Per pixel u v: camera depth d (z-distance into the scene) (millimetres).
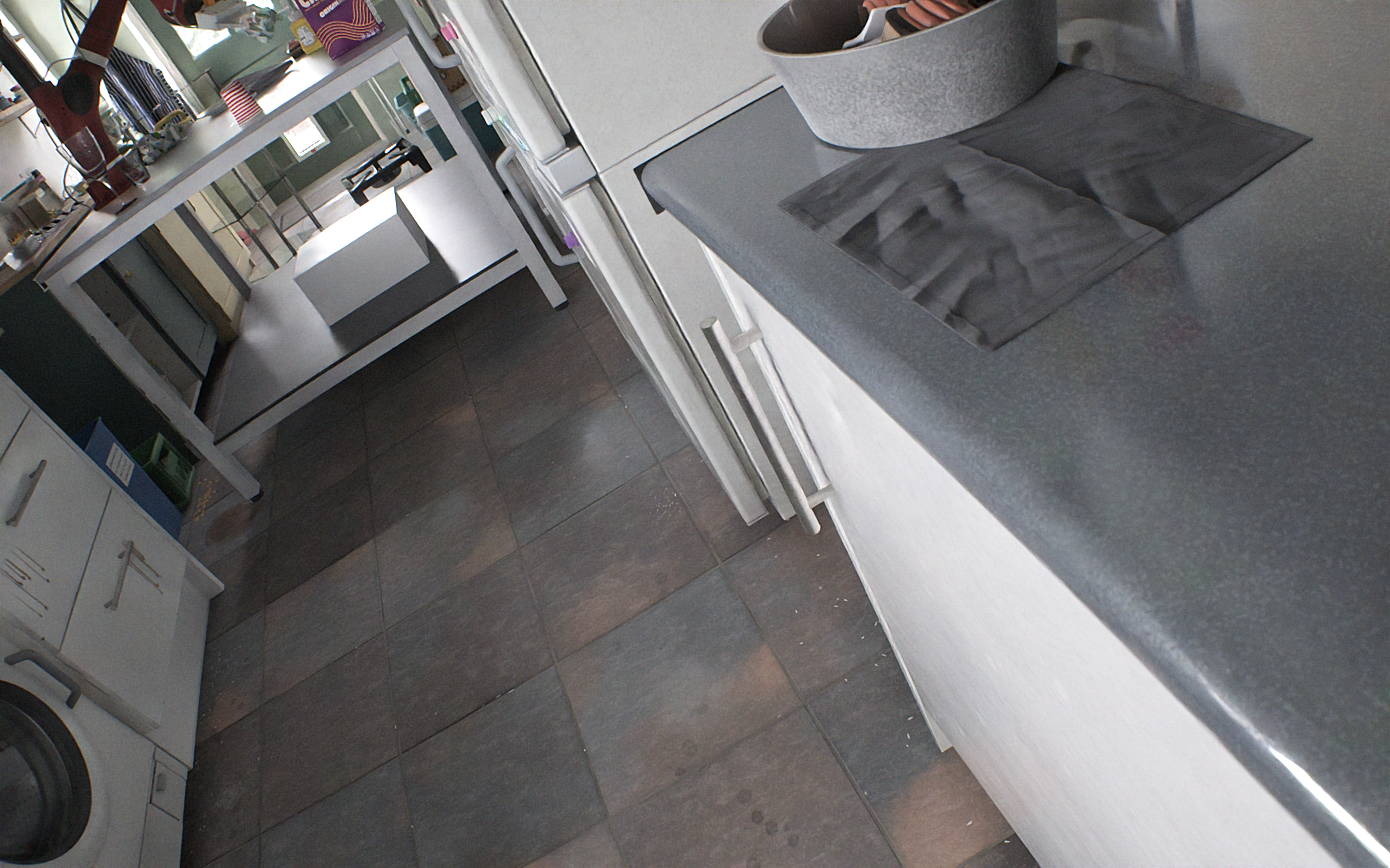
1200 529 249
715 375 1361
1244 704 209
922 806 1125
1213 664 220
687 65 1103
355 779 1572
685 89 1119
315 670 1854
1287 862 264
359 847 1449
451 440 2305
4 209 3170
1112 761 410
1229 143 374
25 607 1497
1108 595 255
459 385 2505
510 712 1545
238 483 2492
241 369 2735
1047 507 283
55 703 1438
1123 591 250
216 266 3917
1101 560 260
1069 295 347
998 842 1046
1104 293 341
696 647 1485
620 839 1273
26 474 1701
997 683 576
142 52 4432
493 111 1509
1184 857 374
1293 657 209
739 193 536
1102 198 384
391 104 5064
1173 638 232
